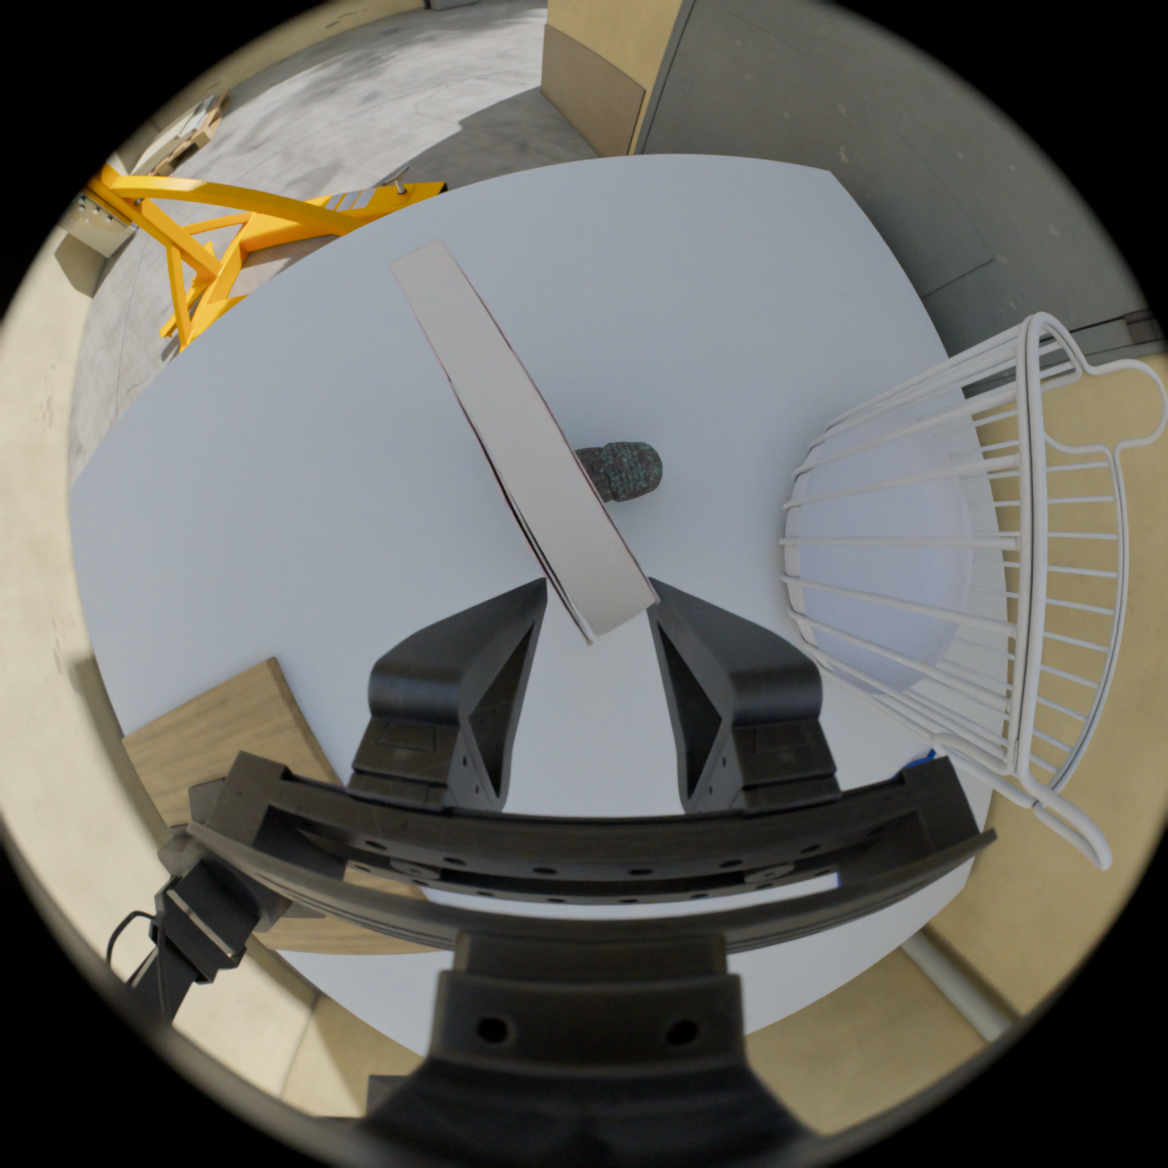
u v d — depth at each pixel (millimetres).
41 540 599
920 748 386
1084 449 129
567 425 317
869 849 66
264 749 298
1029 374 76
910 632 354
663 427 323
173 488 281
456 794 68
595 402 317
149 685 292
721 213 307
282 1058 515
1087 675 247
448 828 57
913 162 193
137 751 278
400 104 785
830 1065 413
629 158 291
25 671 414
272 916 237
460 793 70
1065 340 84
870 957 452
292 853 58
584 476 117
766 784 61
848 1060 395
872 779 380
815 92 209
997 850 418
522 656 122
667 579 334
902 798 53
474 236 291
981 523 369
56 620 668
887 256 327
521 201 290
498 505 317
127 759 900
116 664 283
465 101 824
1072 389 185
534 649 132
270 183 777
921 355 342
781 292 321
